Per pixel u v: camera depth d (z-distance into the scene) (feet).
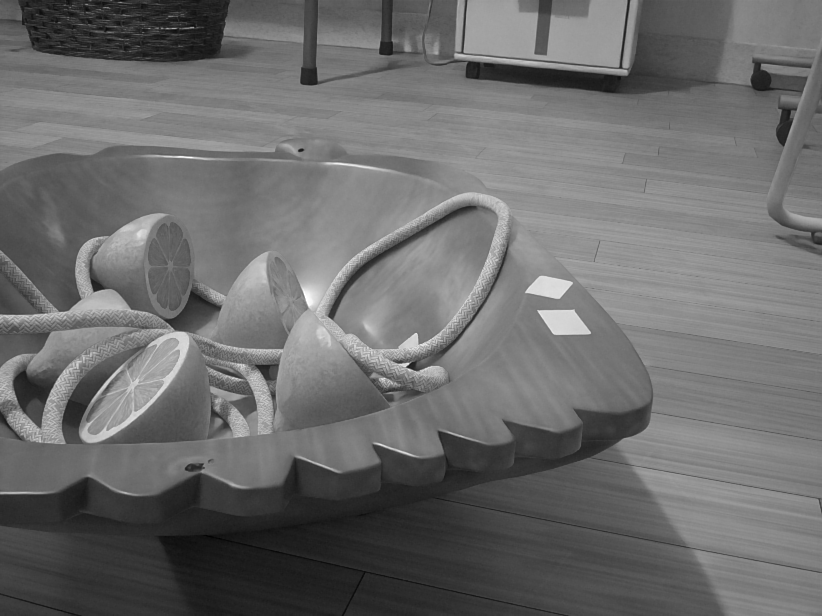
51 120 4.248
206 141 4.007
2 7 7.861
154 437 1.291
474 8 5.810
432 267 1.926
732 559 1.494
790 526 1.587
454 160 3.925
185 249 1.975
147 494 0.910
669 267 2.810
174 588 1.358
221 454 0.982
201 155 2.174
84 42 6.013
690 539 1.540
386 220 2.098
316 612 1.329
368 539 1.495
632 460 1.764
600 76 6.511
